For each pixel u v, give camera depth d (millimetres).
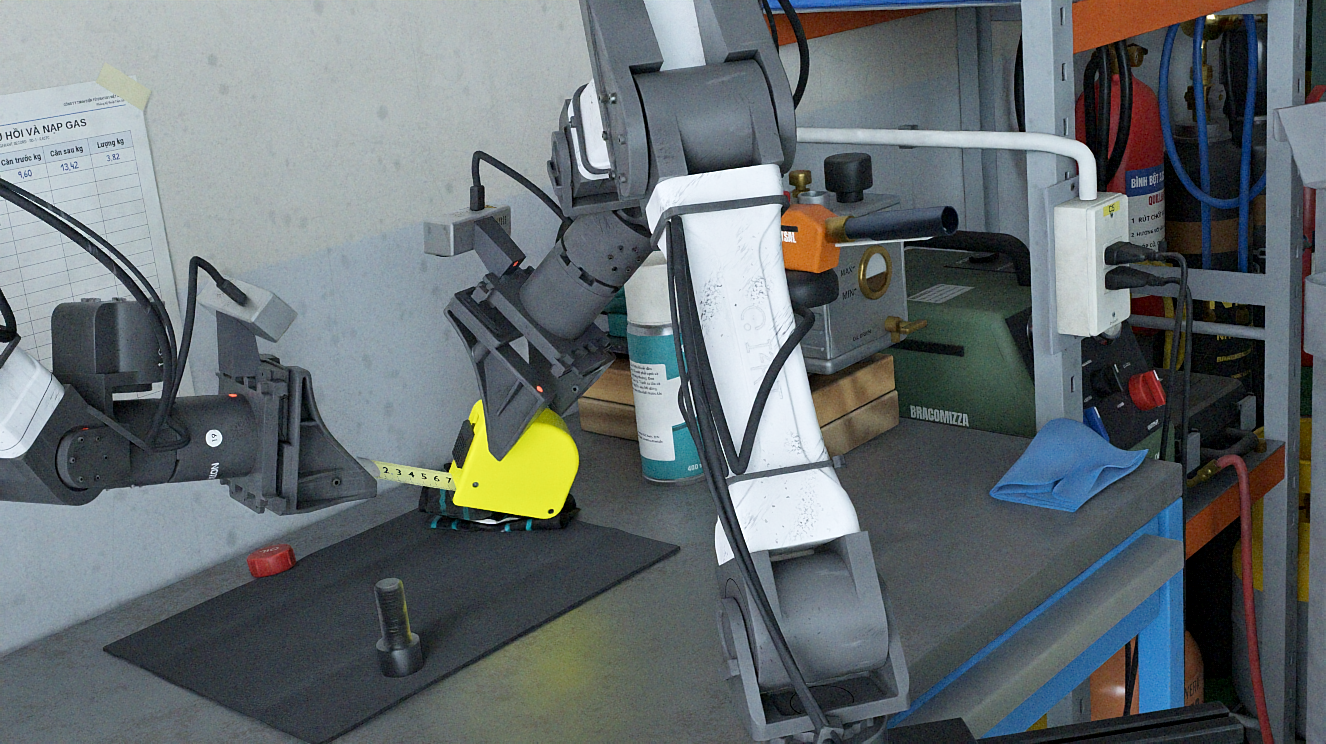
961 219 2216
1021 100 2191
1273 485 1984
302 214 1406
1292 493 2028
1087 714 1664
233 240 1357
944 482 1362
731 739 991
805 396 799
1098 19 1504
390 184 1474
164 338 906
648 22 845
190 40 1304
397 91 1467
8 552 1242
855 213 1373
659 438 1409
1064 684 1243
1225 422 1936
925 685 1079
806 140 1630
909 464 1411
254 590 1284
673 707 1037
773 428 790
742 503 781
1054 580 1201
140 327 1017
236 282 1078
